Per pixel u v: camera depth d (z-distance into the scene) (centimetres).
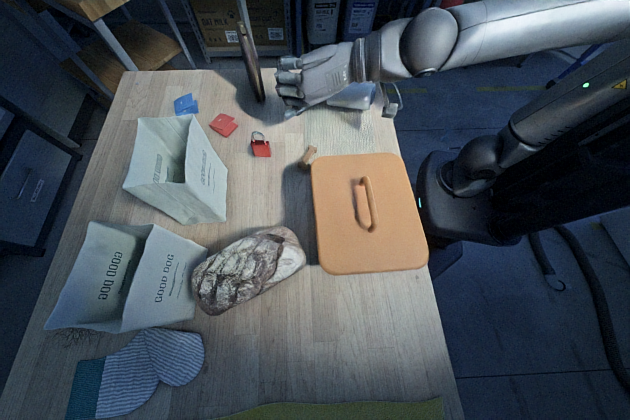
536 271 123.8
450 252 101.7
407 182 35.4
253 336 35.1
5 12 93.7
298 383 32.9
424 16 28.0
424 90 175.0
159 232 27.1
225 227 41.8
